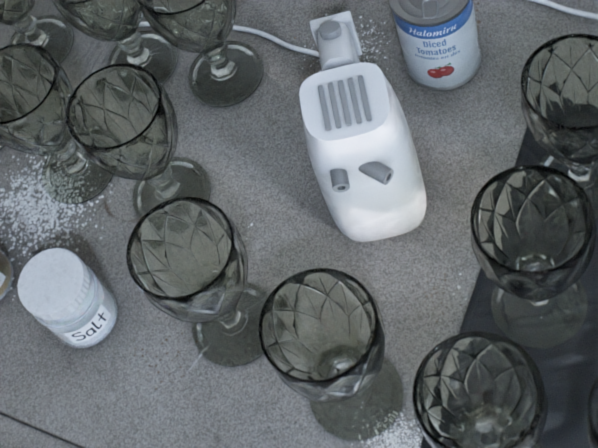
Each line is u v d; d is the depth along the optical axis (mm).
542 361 878
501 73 1040
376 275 962
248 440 911
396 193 910
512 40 1057
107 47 1194
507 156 990
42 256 967
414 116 1041
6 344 1025
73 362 996
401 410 890
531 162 979
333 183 866
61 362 999
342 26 915
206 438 922
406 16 975
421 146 1021
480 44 1065
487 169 989
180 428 933
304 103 866
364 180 885
